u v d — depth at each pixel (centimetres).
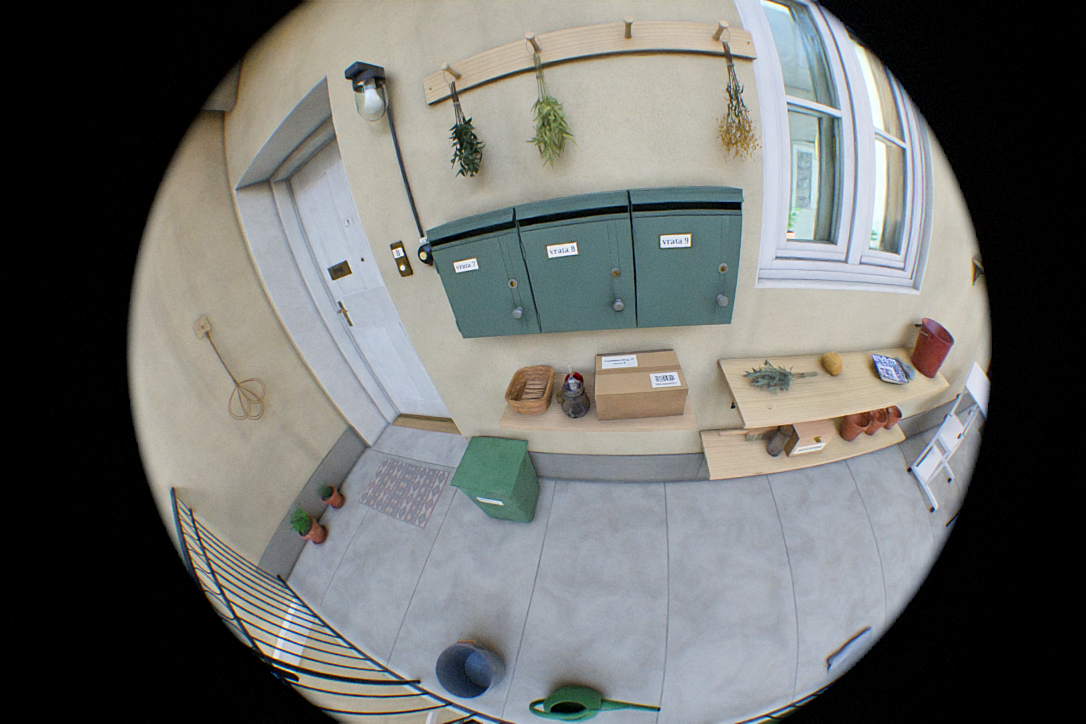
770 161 52.6
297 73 39.1
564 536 119.2
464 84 49.2
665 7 30.2
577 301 71.3
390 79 48.4
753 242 62.8
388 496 147.5
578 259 64.7
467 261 69.4
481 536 123.5
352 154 63.4
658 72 43.1
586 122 54.3
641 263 62.4
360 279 143.0
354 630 70.4
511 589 98.4
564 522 125.7
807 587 62.3
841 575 56.7
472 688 52.7
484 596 95.7
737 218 51.0
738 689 36.5
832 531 77.3
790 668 32.9
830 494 93.3
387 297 146.7
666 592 86.3
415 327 102.4
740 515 106.0
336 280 146.7
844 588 50.3
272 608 59.1
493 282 72.1
